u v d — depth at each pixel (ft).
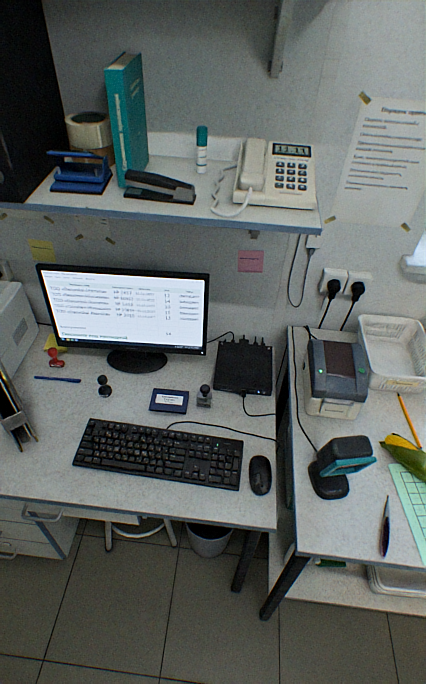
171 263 4.043
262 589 5.002
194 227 3.726
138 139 2.828
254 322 4.485
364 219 3.481
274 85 2.852
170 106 3.024
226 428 3.762
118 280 3.461
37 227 3.916
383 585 3.996
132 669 4.429
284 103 2.925
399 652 4.608
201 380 4.157
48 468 3.440
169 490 3.339
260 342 4.697
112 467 3.419
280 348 4.731
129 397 3.980
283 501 4.987
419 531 2.848
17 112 2.487
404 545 2.789
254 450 3.619
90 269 3.399
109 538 5.025
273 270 3.966
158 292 3.521
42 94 2.764
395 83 2.763
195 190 2.870
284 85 2.845
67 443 3.609
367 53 2.663
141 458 3.446
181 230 3.764
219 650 4.569
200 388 3.748
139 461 3.428
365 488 3.066
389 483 3.100
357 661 4.539
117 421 3.784
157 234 3.823
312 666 4.496
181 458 3.454
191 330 3.789
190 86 2.915
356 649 4.615
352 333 4.248
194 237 3.801
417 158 3.084
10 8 2.317
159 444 3.567
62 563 5.134
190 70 2.844
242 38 2.681
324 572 4.450
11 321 3.967
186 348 3.946
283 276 3.995
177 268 4.078
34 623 4.690
